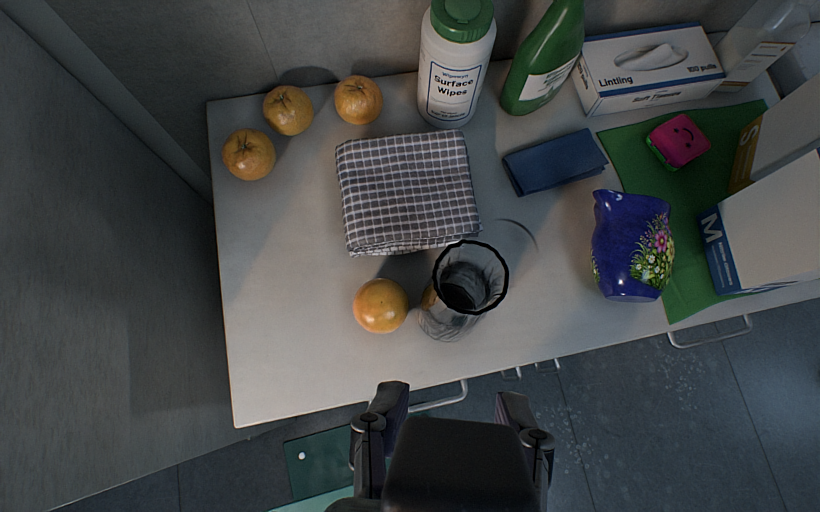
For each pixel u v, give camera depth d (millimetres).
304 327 552
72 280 467
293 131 596
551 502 1297
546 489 119
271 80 627
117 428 495
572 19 505
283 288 564
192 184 849
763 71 716
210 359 784
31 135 447
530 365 1407
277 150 618
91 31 491
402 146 552
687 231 624
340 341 550
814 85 548
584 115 668
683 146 629
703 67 647
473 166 631
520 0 583
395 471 64
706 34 730
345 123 637
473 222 543
